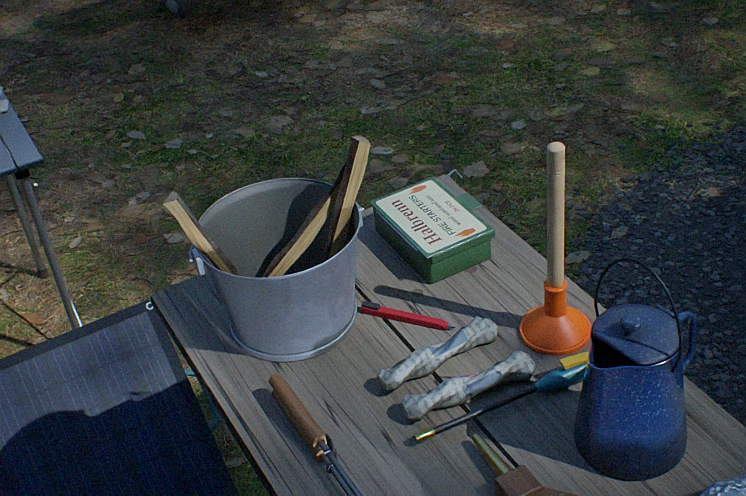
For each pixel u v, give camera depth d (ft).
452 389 4.615
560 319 4.873
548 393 4.681
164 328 7.808
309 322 4.856
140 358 7.704
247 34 13.644
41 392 7.476
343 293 4.909
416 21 13.488
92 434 7.477
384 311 5.158
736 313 8.700
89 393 7.551
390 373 4.711
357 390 4.810
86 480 7.380
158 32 13.974
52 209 10.892
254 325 4.873
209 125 11.914
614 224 9.771
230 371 4.988
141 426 7.570
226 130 11.793
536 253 5.461
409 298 5.278
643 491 4.214
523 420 4.570
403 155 11.038
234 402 4.825
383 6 13.906
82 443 7.444
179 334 5.230
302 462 4.505
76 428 7.463
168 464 7.540
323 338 4.976
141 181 11.139
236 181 10.963
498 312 5.132
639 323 3.993
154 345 7.755
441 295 5.273
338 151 11.245
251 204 5.216
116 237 10.397
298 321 4.828
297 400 4.594
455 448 4.484
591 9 13.278
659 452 4.179
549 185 4.477
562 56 12.384
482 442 4.401
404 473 4.404
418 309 5.206
